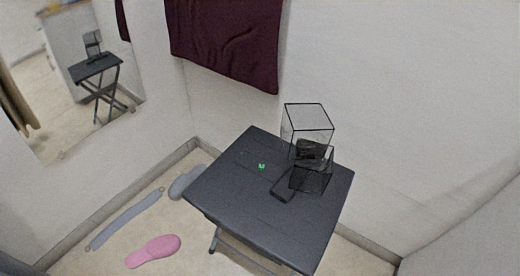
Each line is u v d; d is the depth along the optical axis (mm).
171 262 713
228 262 734
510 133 264
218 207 419
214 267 716
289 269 720
